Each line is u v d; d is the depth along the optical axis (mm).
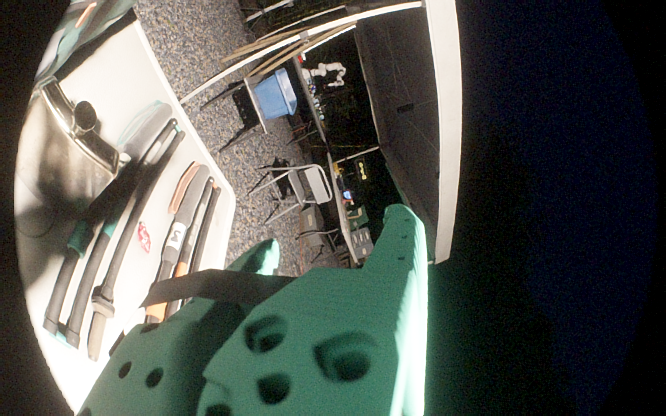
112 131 204
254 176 2477
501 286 10731
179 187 320
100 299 132
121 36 207
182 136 343
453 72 1490
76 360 87
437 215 3517
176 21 1338
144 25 946
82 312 108
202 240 344
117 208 187
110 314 138
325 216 6480
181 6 1414
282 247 2706
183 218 303
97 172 106
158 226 272
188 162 379
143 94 271
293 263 2916
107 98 193
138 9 861
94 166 101
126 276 193
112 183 180
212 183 414
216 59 2070
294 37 1252
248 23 3490
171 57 1278
